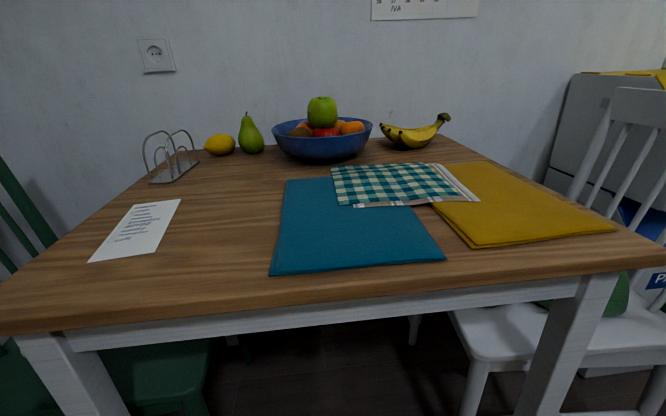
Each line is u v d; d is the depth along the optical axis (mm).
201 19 784
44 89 813
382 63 873
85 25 764
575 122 930
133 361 585
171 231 452
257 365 1068
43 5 739
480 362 586
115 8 756
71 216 967
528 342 587
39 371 367
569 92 943
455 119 965
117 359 590
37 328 312
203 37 801
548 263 350
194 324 377
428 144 835
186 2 766
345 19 818
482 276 345
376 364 1053
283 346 1135
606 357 601
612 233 400
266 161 753
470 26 857
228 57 827
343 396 958
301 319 392
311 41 831
